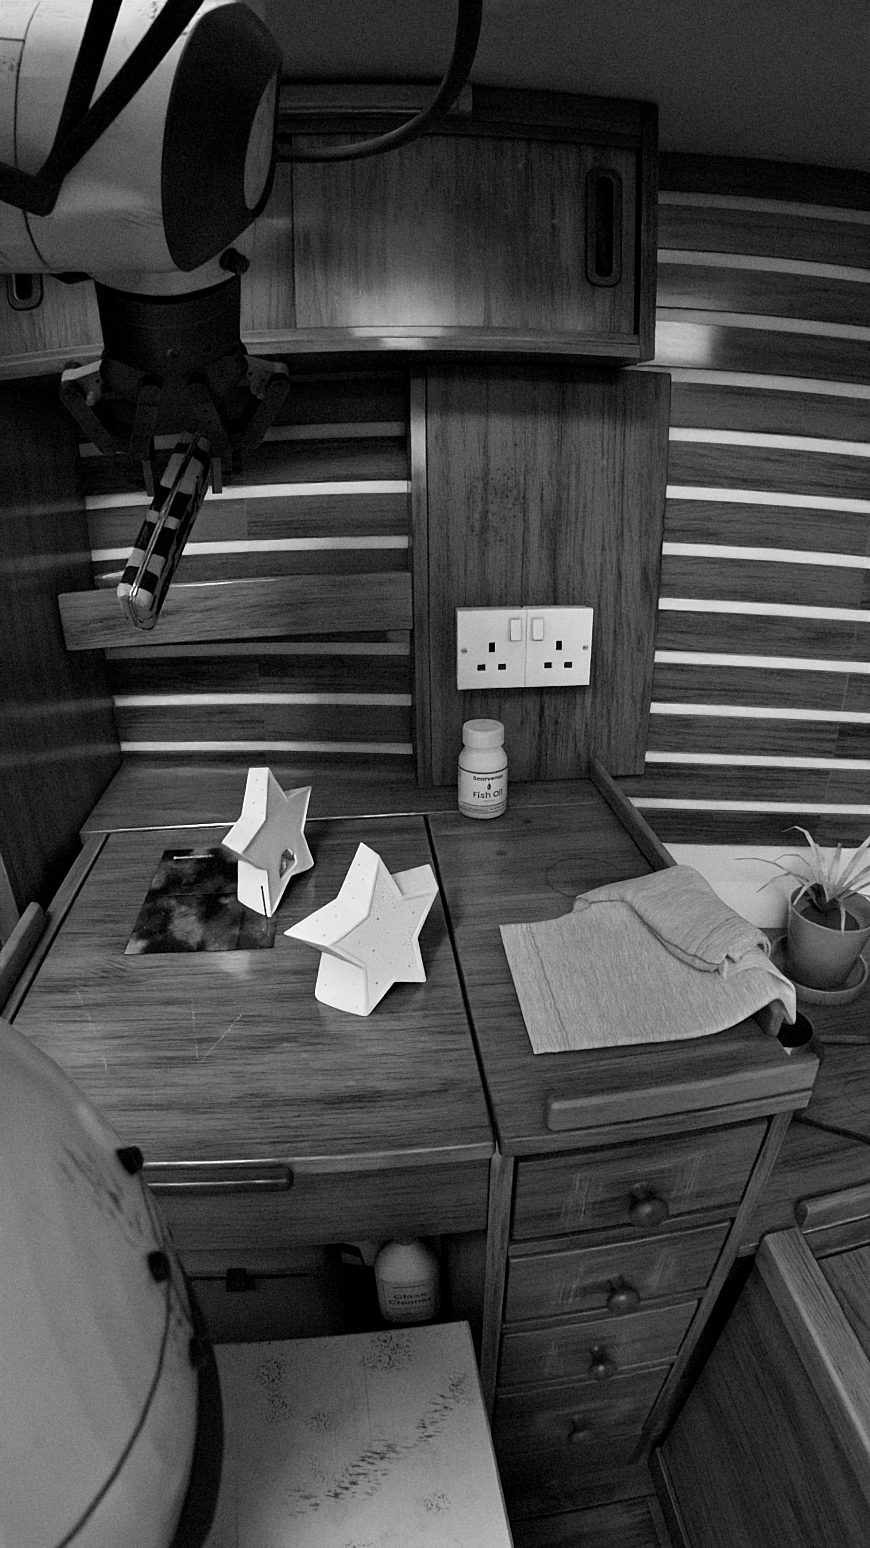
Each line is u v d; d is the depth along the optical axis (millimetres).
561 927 628
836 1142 651
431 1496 289
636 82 501
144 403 393
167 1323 78
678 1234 533
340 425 806
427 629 824
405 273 588
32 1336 58
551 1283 539
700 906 591
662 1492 729
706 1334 951
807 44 407
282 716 954
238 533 861
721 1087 443
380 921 534
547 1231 505
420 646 831
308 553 865
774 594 832
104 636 780
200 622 788
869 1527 369
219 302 335
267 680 936
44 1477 52
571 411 743
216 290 329
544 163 558
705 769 930
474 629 801
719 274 694
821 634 845
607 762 917
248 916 656
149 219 196
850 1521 390
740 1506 551
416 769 906
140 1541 60
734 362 731
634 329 635
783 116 532
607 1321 583
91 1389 61
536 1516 734
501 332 615
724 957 537
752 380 742
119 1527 57
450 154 548
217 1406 92
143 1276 78
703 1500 632
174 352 345
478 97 523
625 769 924
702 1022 520
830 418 743
